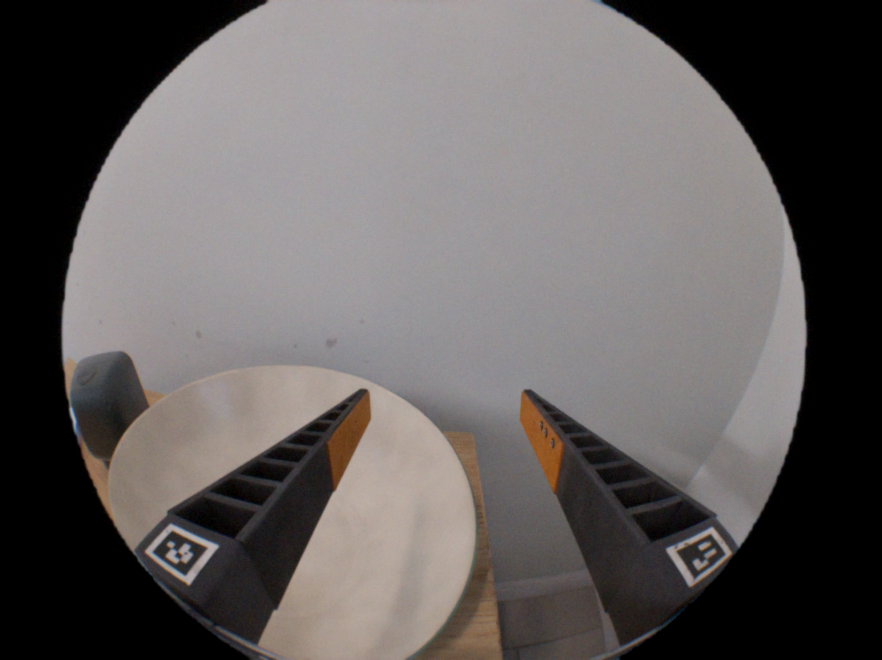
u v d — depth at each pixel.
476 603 0.207
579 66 0.229
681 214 0.297
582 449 0.093
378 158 0.279
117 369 0.220
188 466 0.244
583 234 0.314
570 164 0.281
